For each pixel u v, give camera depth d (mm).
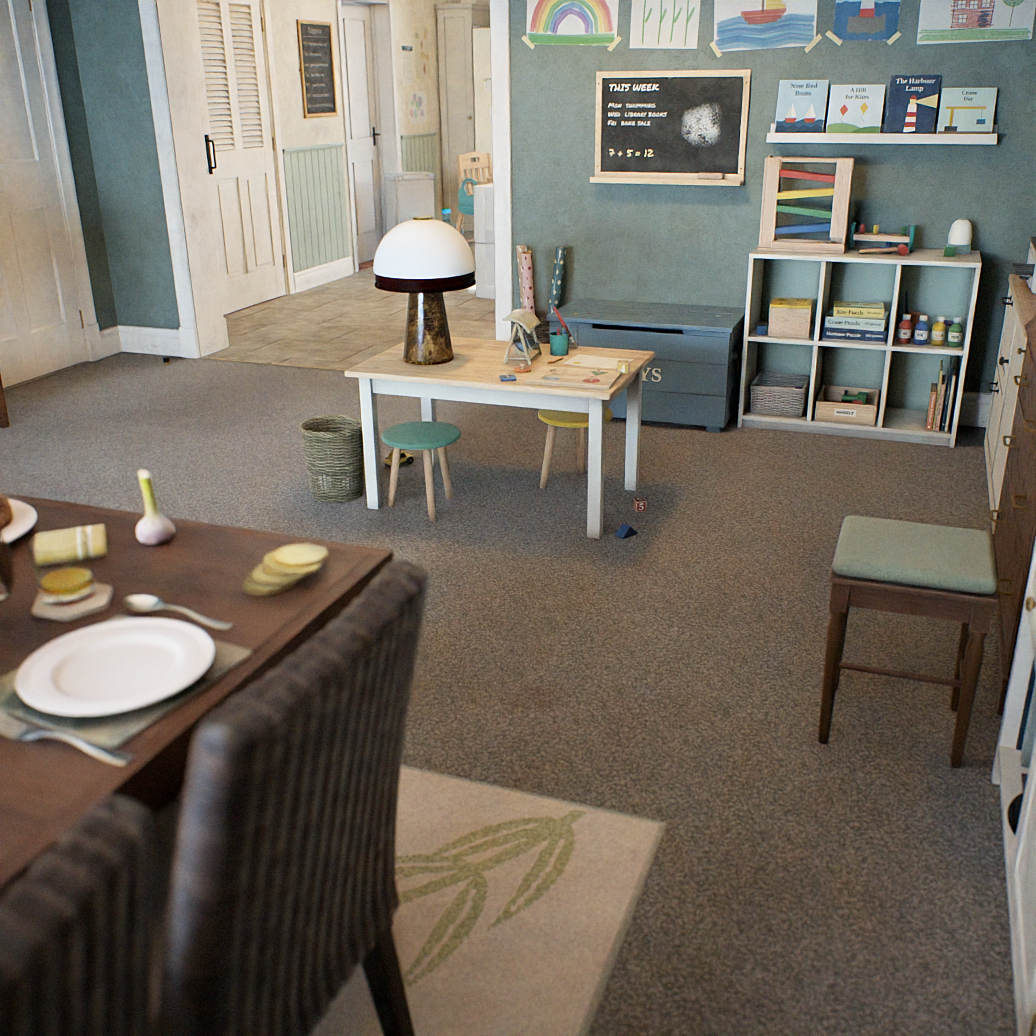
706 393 4649
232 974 1102
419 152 9546
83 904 789
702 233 4884
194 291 5971
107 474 4291
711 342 4561
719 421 4673
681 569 3408
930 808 2287
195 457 4473
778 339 4579
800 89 4513
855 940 1941
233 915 1064
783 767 2428
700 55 4619
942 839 2194
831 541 3601
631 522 3772
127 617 1483
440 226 3619
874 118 4427
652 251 4993
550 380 3507
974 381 4707
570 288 5194
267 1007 1212
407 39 9094
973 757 2456
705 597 3224
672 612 3136
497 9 4830
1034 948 1605
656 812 2284
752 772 2412
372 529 3738
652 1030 1762
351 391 5396
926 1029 1758
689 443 4577
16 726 1243
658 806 2303
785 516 3809
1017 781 2208
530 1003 1811
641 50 4695
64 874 795
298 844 1145
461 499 3995
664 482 4140
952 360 4541
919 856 2147
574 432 4735
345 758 1186
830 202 4649
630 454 4010
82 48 5651
